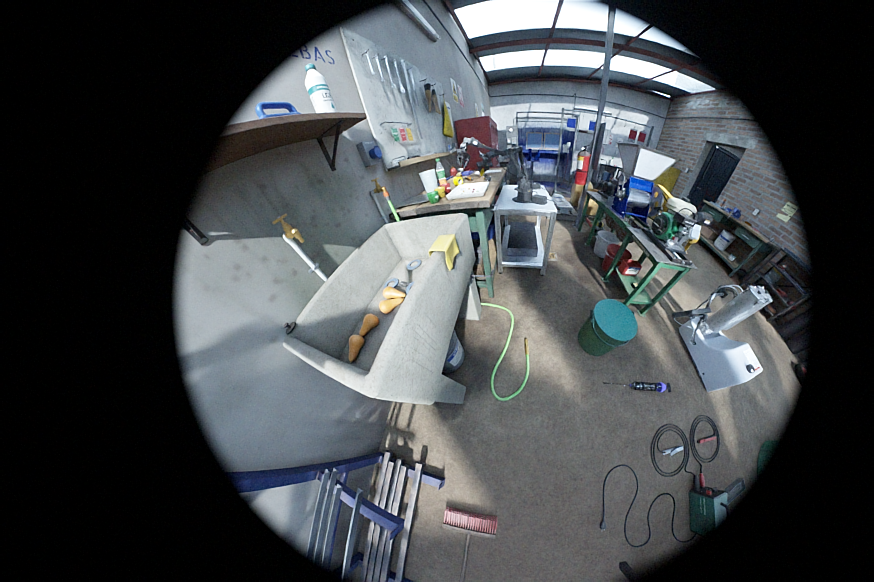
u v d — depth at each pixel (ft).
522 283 4.986
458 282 2.174
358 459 1.637
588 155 4.465
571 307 4.258
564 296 4.525
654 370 2.794
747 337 2.358
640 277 4.777
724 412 1.555
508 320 4.182
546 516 1.437
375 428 2.325
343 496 0.808
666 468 1.430
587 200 5.711
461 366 3.493
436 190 2.581
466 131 4.586
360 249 2.026
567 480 1.821
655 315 3.729
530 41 2.784
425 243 2.709
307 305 1.310
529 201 3.710
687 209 1.751
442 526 1.312
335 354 1.637
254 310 0.754
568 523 1.284
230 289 0.520
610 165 10.903
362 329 1.862
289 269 1.118
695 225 1.774
